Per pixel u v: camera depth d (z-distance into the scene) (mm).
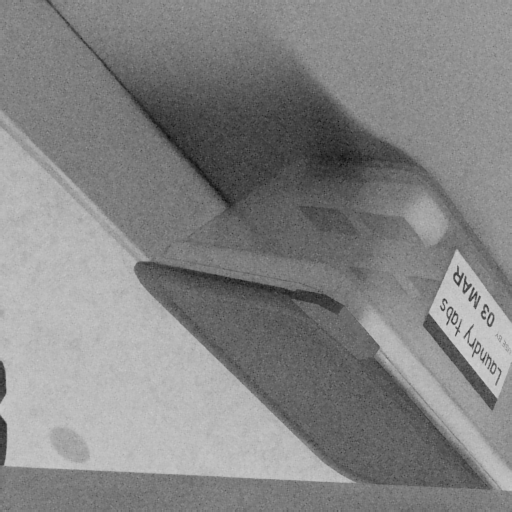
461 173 485
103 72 587
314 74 483
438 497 107
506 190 477
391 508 104
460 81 429
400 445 521
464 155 472
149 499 101
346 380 485
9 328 599
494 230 511
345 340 437
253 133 562
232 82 530
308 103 507
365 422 521
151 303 658
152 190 616
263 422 728
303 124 526
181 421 683
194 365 685
